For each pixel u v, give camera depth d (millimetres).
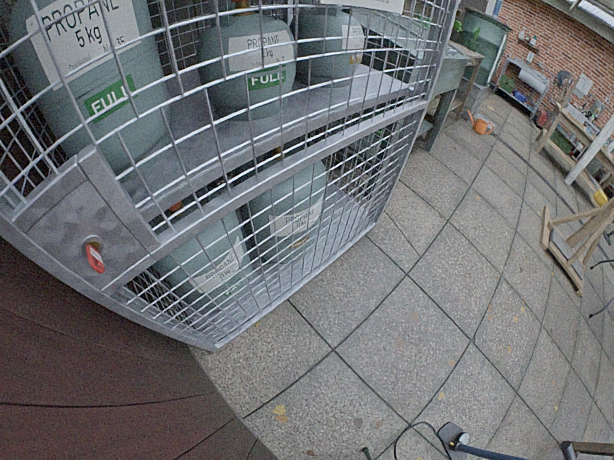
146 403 318
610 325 640
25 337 139
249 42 301
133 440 199
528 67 2222
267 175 379
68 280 208
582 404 429
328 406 749
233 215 648
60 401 135
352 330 924
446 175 1456
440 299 979
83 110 209
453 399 706
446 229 1200
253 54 316
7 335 111
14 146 232
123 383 293
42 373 135
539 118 2365
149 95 285
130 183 354
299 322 944
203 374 754
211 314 894
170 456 235
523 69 2148
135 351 424
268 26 300
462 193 1367
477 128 1853
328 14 383
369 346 882
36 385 115
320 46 432
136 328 512
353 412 730
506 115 2435
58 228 169
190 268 559
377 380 799
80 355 232
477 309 933
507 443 497
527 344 777
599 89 1138
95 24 140
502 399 646
